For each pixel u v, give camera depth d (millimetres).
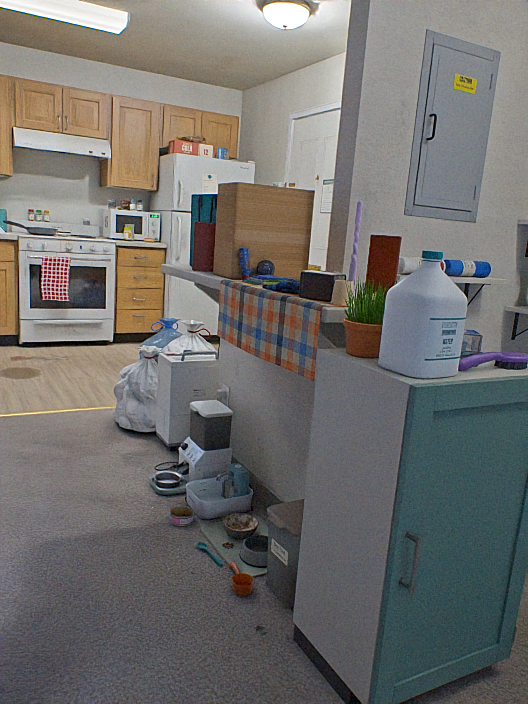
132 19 4008
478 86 2147
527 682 1521
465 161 2197
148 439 3008
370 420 1282
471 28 2087
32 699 1348
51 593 1729
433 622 1357
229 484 2346
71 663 1466
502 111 2244
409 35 1971
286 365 1624
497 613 1473
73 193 5313
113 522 2160
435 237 2224
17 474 2493
